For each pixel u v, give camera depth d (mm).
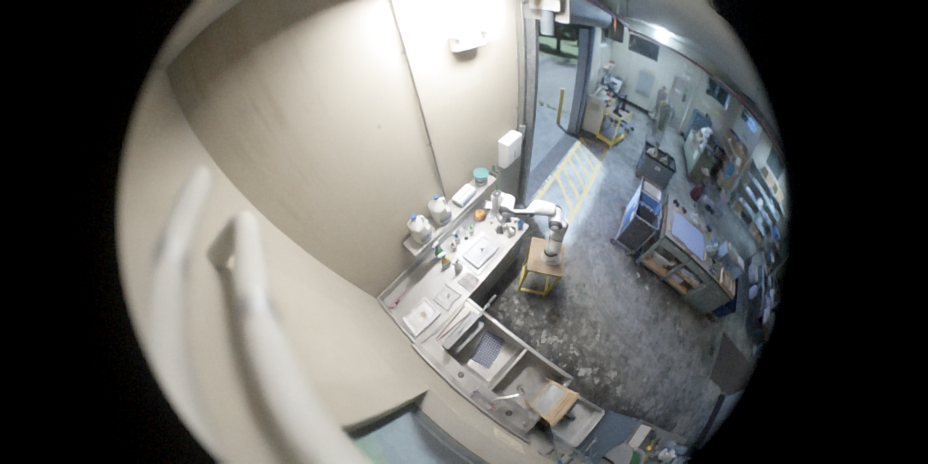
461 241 2195
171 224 76
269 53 431
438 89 1202
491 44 1250
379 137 1105
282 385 121
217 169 472
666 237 1725
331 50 632
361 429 402
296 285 680
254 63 404
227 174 539
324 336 583
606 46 3586
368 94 908
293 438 76
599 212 3065
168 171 150
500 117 1858
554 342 2129
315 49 576
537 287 2597
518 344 1579
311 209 997
